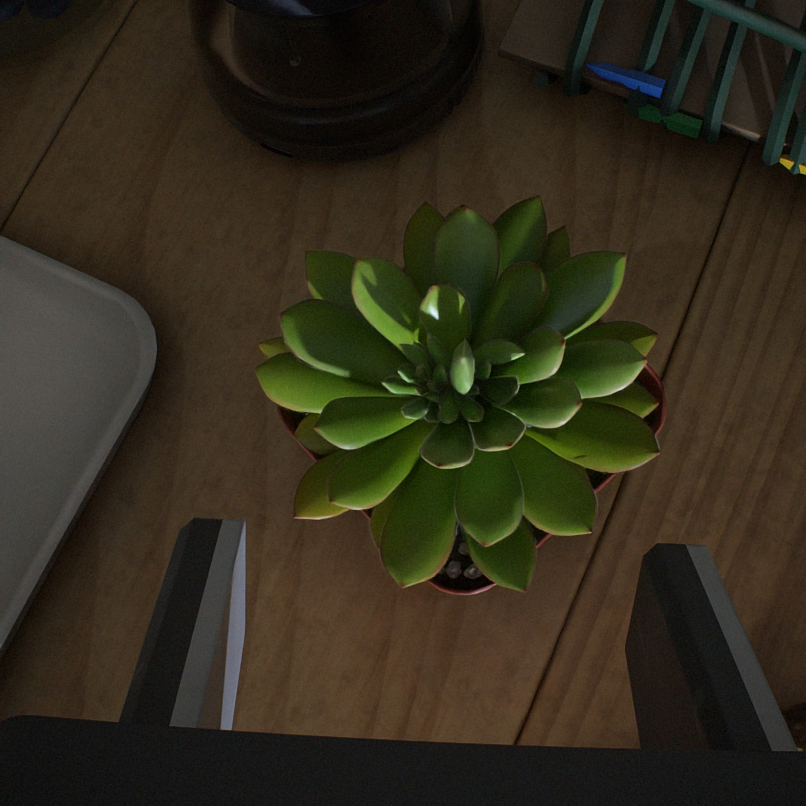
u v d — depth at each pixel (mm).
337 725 305
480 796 113
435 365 256
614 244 342
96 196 360
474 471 251
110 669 314
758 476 318
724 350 330
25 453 331
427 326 255
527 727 302
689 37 330
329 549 320
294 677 310
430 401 254
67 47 378
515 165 353
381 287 262
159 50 375
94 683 313
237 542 173
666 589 171
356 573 318
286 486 327
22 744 114
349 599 316
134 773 112
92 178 362
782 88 322
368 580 317
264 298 345
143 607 319
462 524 246
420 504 252
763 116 329
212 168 360
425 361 254
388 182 354
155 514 327
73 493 313
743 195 344
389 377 265
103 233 355
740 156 349
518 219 270
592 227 344
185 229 354
